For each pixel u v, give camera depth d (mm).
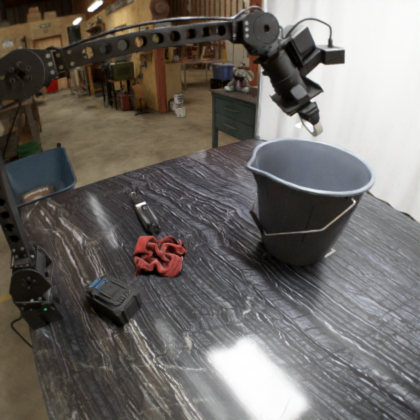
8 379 1033
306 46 440
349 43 845
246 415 402
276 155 739
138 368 474
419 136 760
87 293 560
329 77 982
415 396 386
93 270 684
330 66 956
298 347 512
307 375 459
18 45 6857
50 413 375
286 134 1305
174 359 495
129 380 452
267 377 462
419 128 754
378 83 811
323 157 732
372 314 563
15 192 1806
